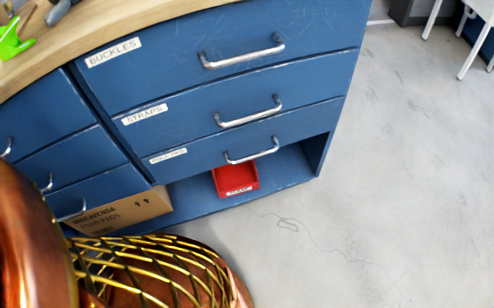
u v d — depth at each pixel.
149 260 0.490
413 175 1.131
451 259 0.925
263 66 0.485
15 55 0.297
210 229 1.069
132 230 0.992
